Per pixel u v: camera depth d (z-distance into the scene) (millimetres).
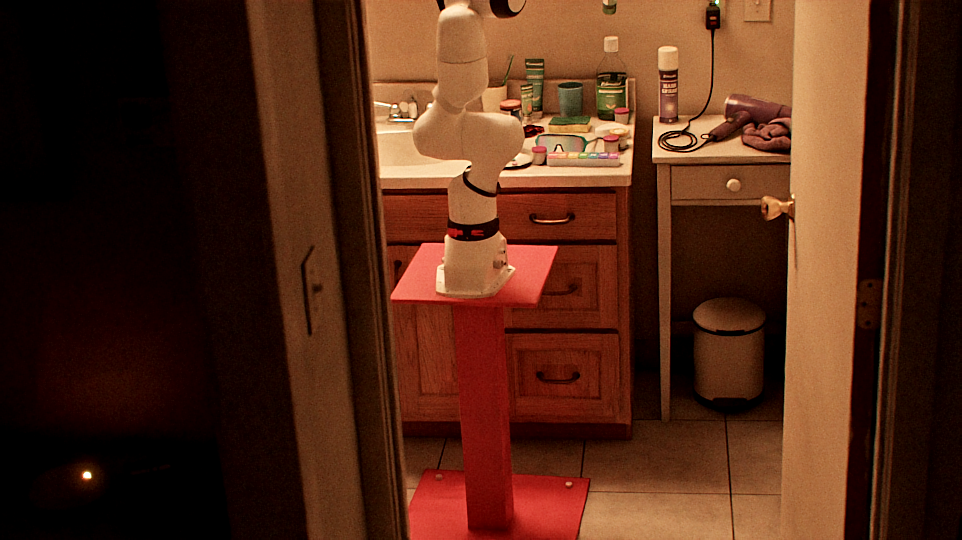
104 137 2338
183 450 2550
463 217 3366
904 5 2123
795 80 3049
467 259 3347
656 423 4163
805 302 2980
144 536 2302
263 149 1864
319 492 2200
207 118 1851
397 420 2498
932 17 2090
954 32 2092
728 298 4231
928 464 2381
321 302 2218
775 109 3952
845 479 2534
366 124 2297
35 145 2352
